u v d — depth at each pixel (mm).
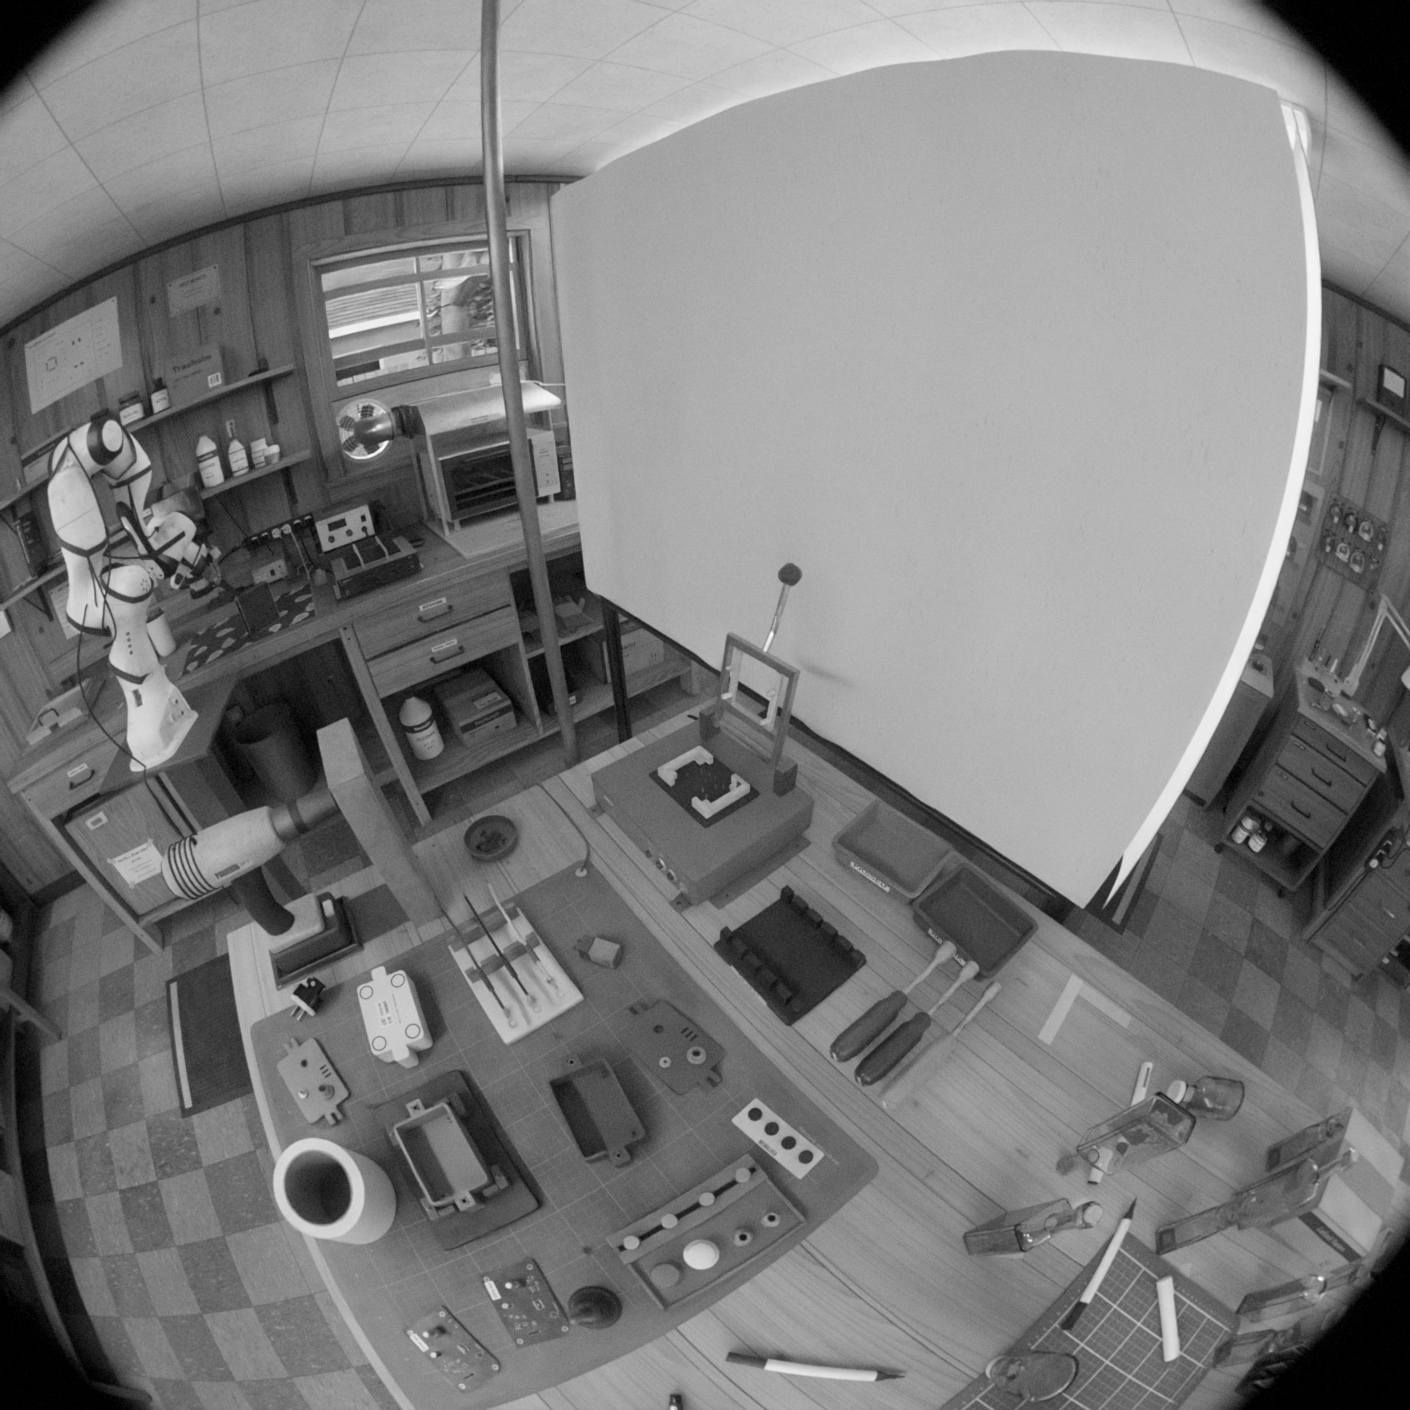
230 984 1298
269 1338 400
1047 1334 172
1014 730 589
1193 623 368
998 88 239
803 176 465
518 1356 220
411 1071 458
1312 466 1030
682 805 699
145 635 818
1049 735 545
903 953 564
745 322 646
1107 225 264
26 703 1148
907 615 670
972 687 610
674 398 841
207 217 878
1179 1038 388
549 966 567
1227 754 1512
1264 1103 265
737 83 867
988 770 642
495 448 1748
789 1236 326
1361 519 893
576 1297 275
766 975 531
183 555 1047
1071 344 358
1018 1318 202
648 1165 393
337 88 542
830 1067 466
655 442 935
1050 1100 386
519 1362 215
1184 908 1348
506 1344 229
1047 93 209
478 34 508
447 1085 443
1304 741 1085
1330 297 593
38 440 869
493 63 304
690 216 621
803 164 454
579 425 1093
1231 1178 216
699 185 577
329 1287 238
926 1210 326
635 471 1010
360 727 2172
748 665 966
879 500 621
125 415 1035
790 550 785
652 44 656
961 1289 248
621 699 1564
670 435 890
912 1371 186
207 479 1346
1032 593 509
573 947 582
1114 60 131
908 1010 506
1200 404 283
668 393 847
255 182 824
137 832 1200
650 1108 441
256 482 1566
